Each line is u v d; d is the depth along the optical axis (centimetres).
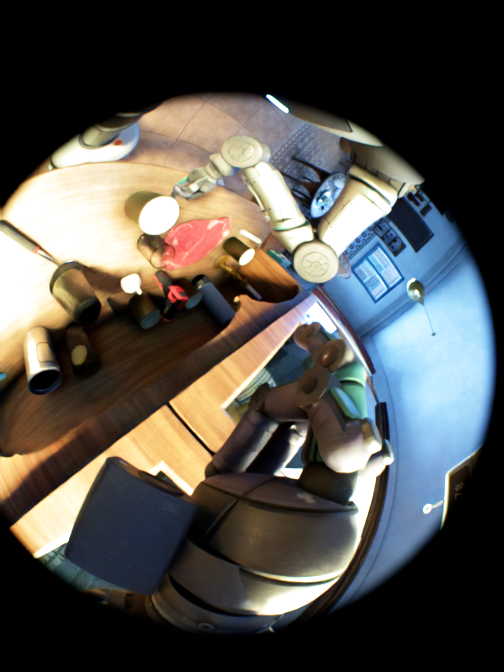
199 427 13.1
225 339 22.6
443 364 50.8
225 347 21.9
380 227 131.1
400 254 130.3
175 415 13.9
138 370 40.5
